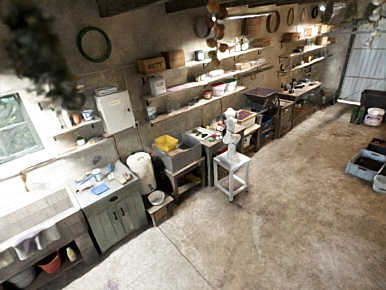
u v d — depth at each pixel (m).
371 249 2.408
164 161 3.082
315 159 3.967
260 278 2.255
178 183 3.390
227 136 2.936
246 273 2.313
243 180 3.646
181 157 3.014
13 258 1.935
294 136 4.784
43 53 0.417
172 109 3.267
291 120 5.026
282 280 2.217
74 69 2.293
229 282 2.250
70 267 2.442
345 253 2.397
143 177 2.876
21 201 2.376
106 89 2.431
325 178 3.493
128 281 2.362
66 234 2.199
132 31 2.548
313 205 3.031
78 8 2.141
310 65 5.747
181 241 2.733
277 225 2.801
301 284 2.167
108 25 2.363
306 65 5.170
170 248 2.662
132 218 2.748
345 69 5.958
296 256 2.421
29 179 2.355
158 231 2.902
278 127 4.632
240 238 2.688
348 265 2.283
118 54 2.532
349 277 2.181
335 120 5.279
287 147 4.416
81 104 0.481
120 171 2.722
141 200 2.746
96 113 2.593
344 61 5.905
